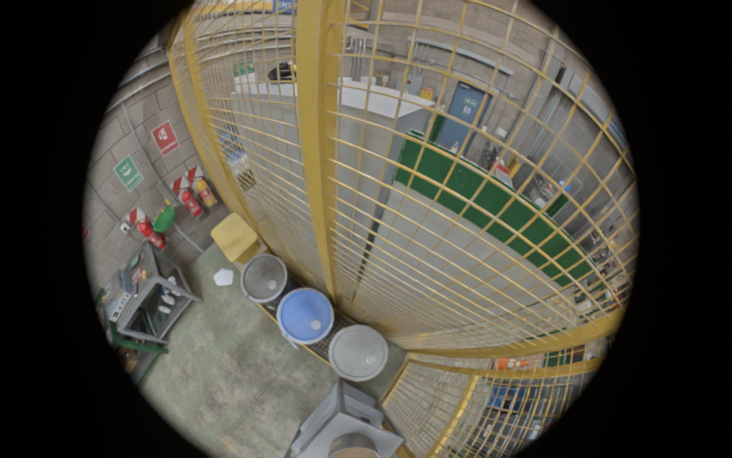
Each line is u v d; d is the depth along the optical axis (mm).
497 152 2377
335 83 229
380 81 3261
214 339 1196
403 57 2925
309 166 347
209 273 1641
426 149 336
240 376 1039
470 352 633
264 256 1210
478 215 358
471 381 527
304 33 144
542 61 1155
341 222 733
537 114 1944
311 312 1024
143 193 791
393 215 531
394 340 1387
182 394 607
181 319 1180
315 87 208
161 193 991
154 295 1061
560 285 278
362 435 440
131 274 674
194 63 325
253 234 1377
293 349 1353
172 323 1003
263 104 499
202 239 1707
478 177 304
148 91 416
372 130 375
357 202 586
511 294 428
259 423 752
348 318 1522
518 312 1705
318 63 177
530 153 2636
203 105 525
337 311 1553
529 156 2694
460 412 417
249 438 585
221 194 1672
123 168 502
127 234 687
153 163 796
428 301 777
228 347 1195
